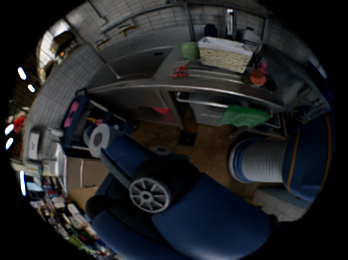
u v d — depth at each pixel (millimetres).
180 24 332
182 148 1093
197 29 346
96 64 698
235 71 328
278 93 241
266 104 261
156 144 1177
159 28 386
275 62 302
